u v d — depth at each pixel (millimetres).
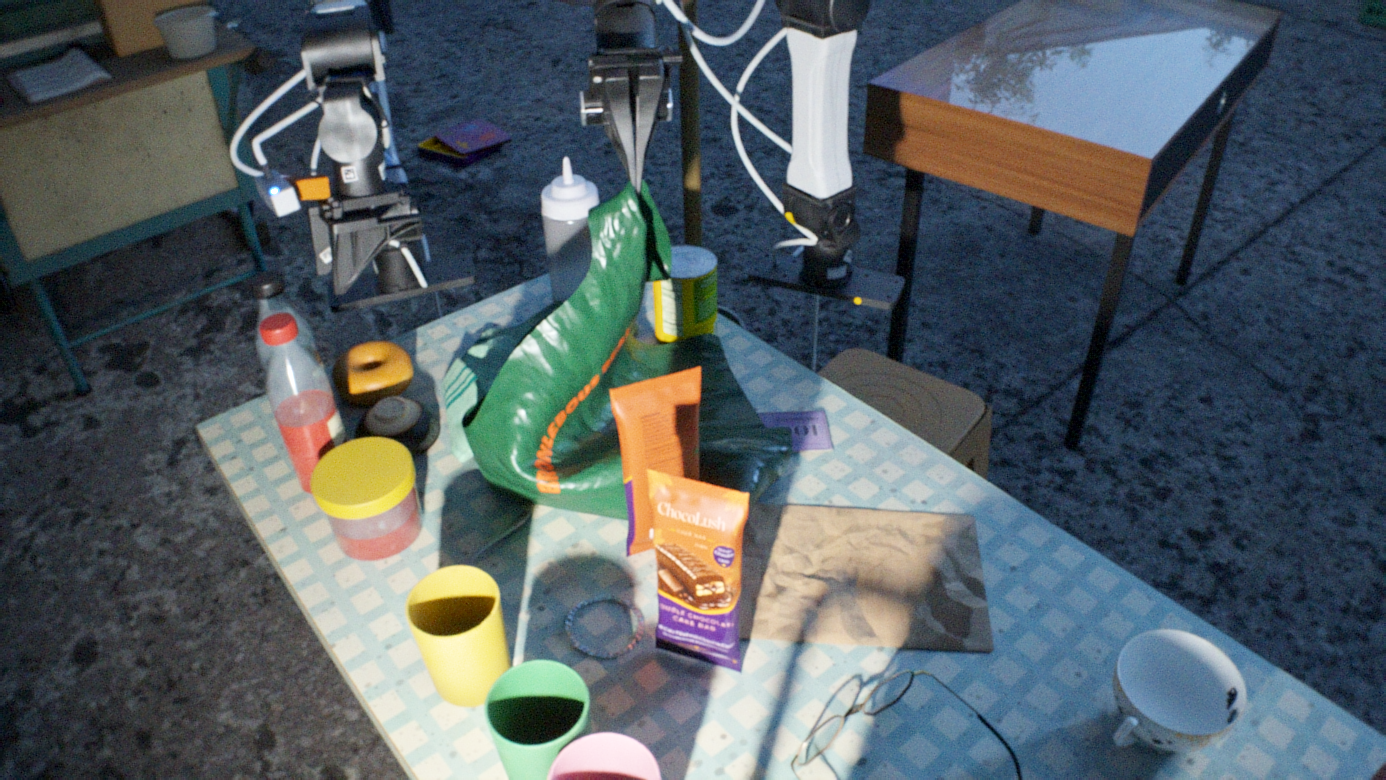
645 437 798
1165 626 814
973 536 906
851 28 1022
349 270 1027
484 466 932
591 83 857
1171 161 1695
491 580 753
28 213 2020
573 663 804
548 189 1151
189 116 2168
